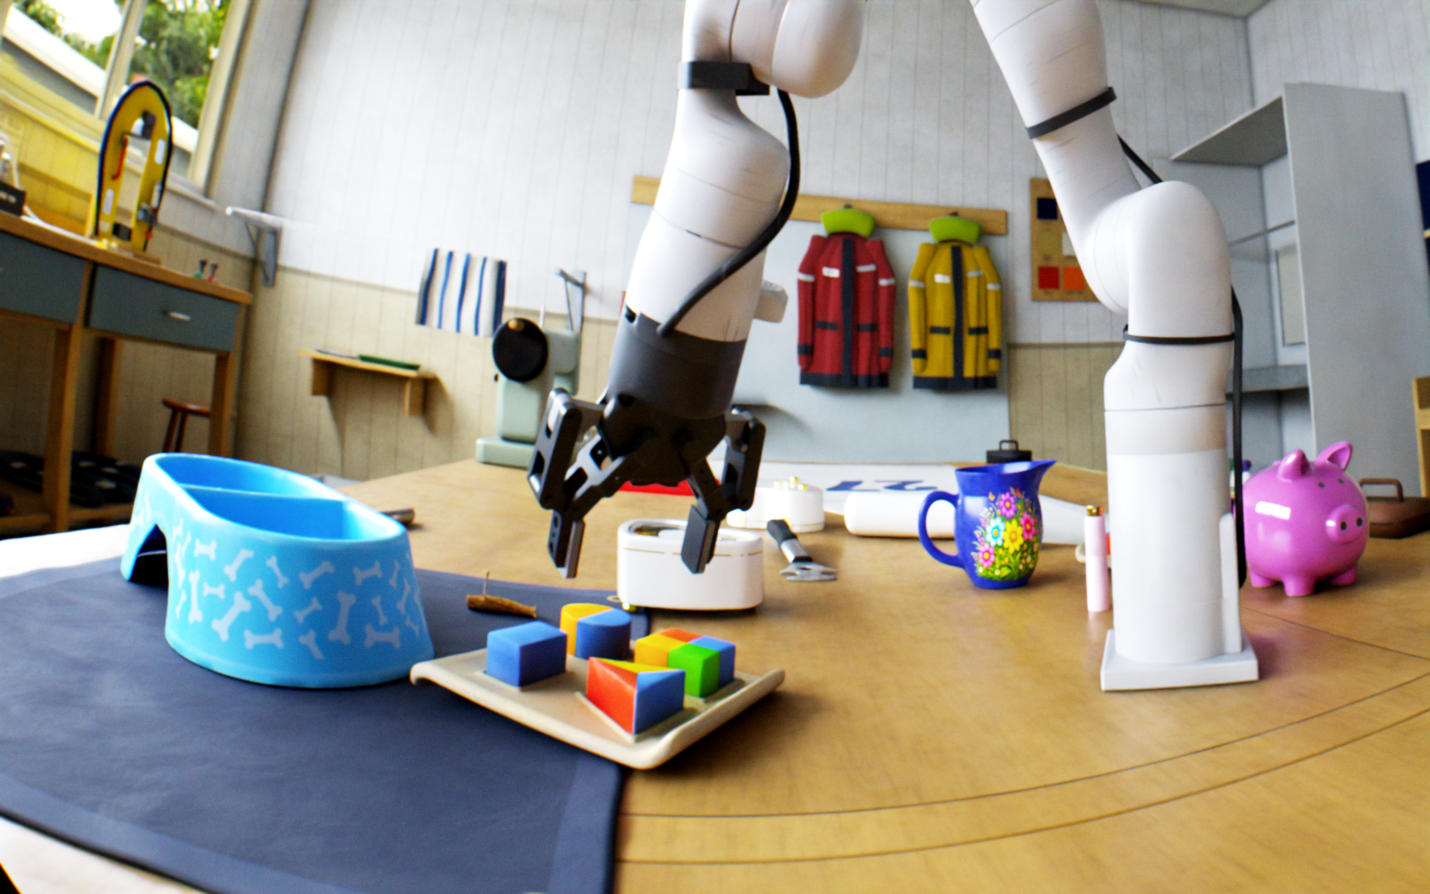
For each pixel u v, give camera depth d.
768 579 0.769
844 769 0.349
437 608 0.456
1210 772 0.353
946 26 4.560
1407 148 3.899
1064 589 0.788
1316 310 3.365
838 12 0.448
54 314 0.955
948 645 0.589
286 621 0.270
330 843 0.156
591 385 3.150
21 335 1.101
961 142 4.360
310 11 3.028
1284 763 0.355
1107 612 0.693
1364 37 4.355
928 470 2.086
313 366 2.430
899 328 3.864
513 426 1.349
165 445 1.608
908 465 2.211
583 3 3.727
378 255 2.872
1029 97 0.655
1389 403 3.347
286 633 0.266
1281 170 4.864
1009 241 4.274
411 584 0.367
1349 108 3.830
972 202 4.267
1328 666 0.498
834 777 0.338
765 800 0.302
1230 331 0.621
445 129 3.211
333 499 0.409
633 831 0.247
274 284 2.570
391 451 2.610
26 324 1.130
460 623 0.441
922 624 0.648
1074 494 1.583
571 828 0.231
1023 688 0.494
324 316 2.653
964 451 3.768
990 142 4.429
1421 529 0.910
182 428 1.760
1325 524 0.700
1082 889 0.248
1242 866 0.259
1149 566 0.528
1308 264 3.430
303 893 0.123
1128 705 0.458
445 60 3.309
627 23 3.799
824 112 4.100
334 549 0.315
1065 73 0.651
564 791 0.261
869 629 0.622
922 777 0.348
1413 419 3.367
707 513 0.439
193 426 1.952
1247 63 5.342
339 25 3.087
